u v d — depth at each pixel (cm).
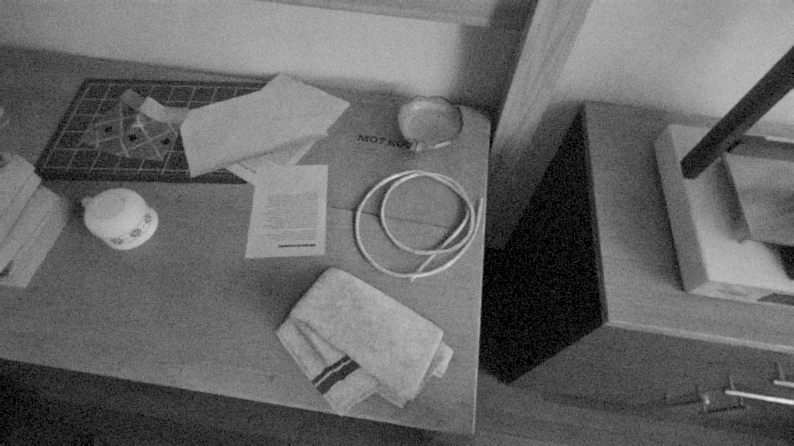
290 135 91.3
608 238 75.9
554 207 104.8
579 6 68.2
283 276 74.9
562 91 94.7
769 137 80.2
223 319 70.7
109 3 92.3
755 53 80.3
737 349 70.6
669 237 76.4
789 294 64.6
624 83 90.4
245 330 69.8
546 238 107.8
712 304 69.9
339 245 78.3
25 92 96.6
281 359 67.6
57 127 91.1
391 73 97.5
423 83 98.6
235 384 65.5
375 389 64.9
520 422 130.6
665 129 82.6
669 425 131.2
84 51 105.9
